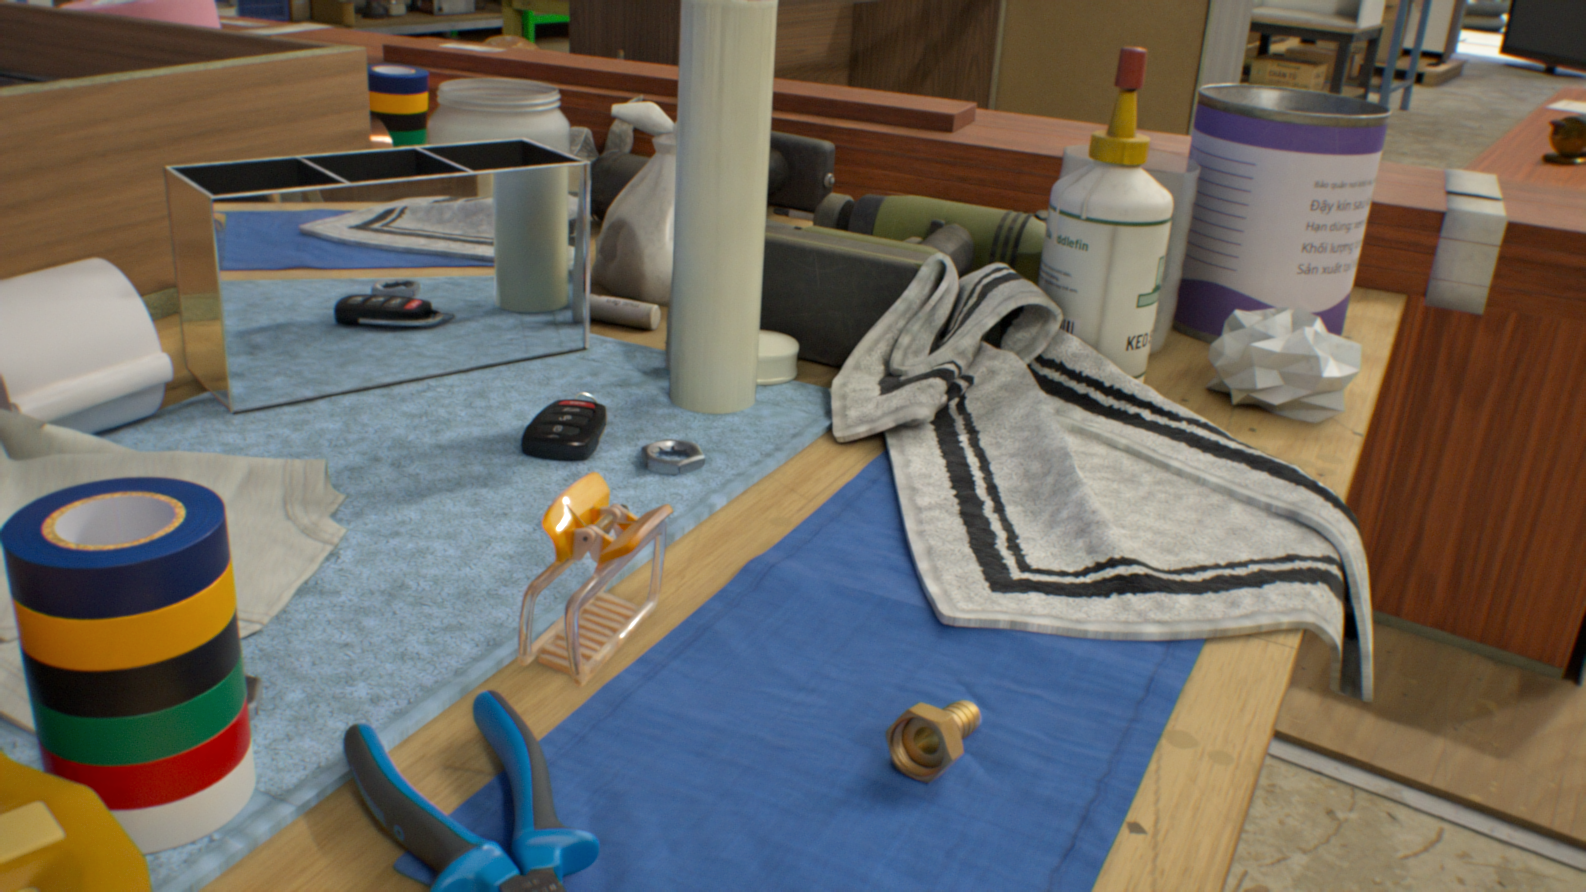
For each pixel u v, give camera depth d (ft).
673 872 1.390
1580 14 31.559
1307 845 5.212
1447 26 29.603
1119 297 2.648
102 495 1.358
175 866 1.339
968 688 1.743
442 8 23.075
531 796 1.403
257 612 1.773
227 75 2.888
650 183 3.153
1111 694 1.749
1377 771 5.638
